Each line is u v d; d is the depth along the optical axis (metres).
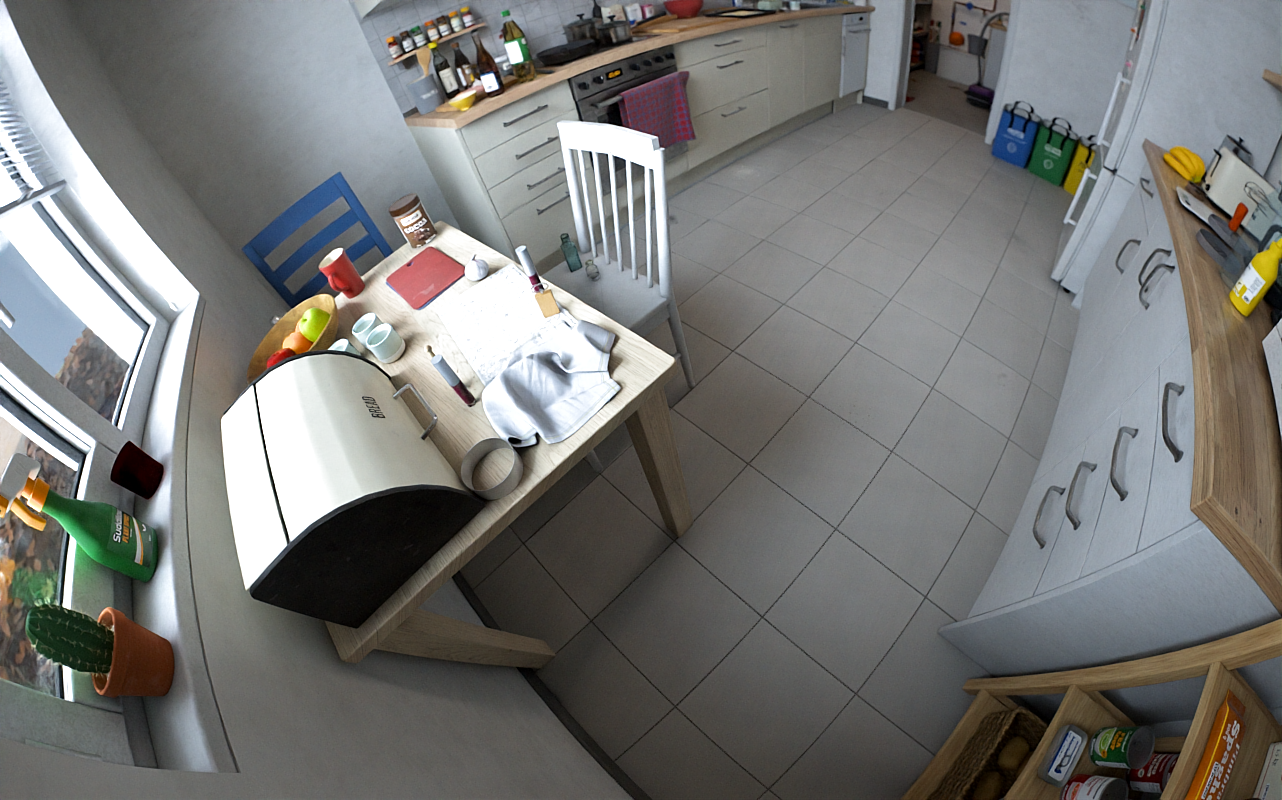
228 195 1.113
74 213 0.370
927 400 1.310
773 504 1.232
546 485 0.570
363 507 0.397
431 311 0.813
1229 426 0.224
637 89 1.511
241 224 1.223
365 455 0.454
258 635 0.362
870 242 1.791
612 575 1.203
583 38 1.551
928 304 1.535
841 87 2.531
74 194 0.348
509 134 1.378
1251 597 0.157
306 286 1.154
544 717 0.891
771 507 1.228
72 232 0.372
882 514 1.146
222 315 0.848
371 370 0.653
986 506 1.078
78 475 0.280
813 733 0.875
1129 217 0.851
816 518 1.183
